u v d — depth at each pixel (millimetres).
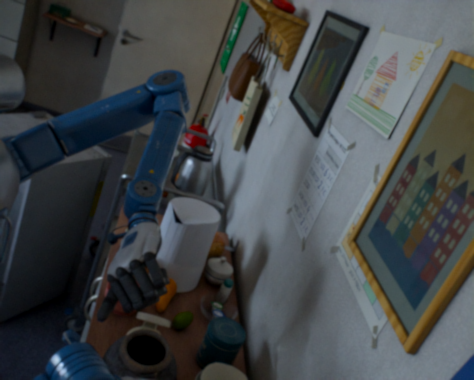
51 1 4336
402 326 812
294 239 1413
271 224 1649
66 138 1298
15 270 2243
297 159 1595
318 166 1402
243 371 1403
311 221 1331
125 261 946
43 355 2291
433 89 928
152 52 4305
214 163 3052
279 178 1716
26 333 2365
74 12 4394
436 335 747
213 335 1307
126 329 1373
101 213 3567
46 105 4723
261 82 2460
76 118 1317
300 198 1462
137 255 948
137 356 1257
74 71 4613
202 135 2892
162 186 1165
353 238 1053
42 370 2217
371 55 1283
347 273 1060
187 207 1584
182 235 1527
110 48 4557
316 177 1392
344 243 1114
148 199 1078
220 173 2769
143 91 1378
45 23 4409
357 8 1486
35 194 2100
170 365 1143
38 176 2060
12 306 2357
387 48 1203
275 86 2163
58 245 2410
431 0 1070
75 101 4734
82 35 4484
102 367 700
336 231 1173
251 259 1744
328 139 1391
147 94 1368
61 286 2611
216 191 2474
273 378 1264
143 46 4269
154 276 944
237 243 1975
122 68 4324
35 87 4640
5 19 3946
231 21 4311
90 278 2288
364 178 1119
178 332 1442
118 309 1388
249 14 2745
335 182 1262
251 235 1832
